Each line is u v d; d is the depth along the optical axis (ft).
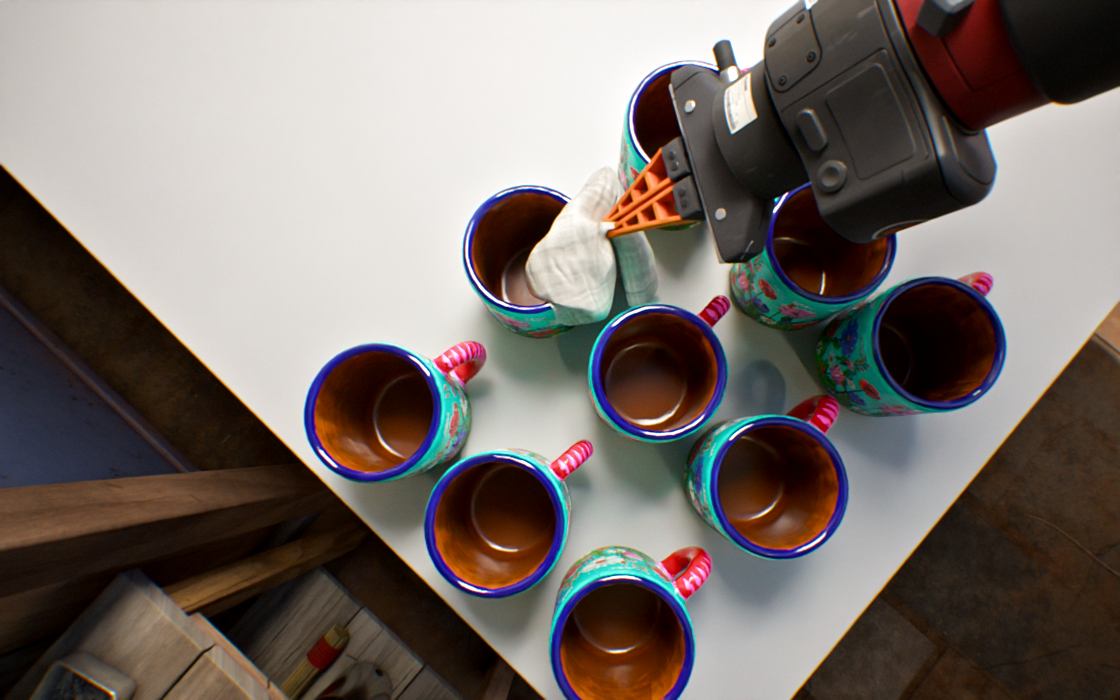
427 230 1.588
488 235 1.359
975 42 0.648
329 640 3.221
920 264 1.584
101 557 1.653
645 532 1.493
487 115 1.630
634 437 1.209
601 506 1.501
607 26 1.665
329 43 1.654
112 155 1.610
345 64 1.646
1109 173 1.618
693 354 1.413
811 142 0.795
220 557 2.967
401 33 1.659
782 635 1.464
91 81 1.636
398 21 1.663
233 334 1.550
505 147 1.619
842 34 0.728
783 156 0.875
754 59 1.655
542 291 1.216
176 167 1.607
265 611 3.344
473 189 1.603
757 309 1.446
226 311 1.558
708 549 1.489
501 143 1.620
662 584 1.172
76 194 1.596
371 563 3.933
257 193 1.599
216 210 1.592
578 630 1.437
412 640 3.874
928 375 1.462
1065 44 0.608
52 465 3.037
